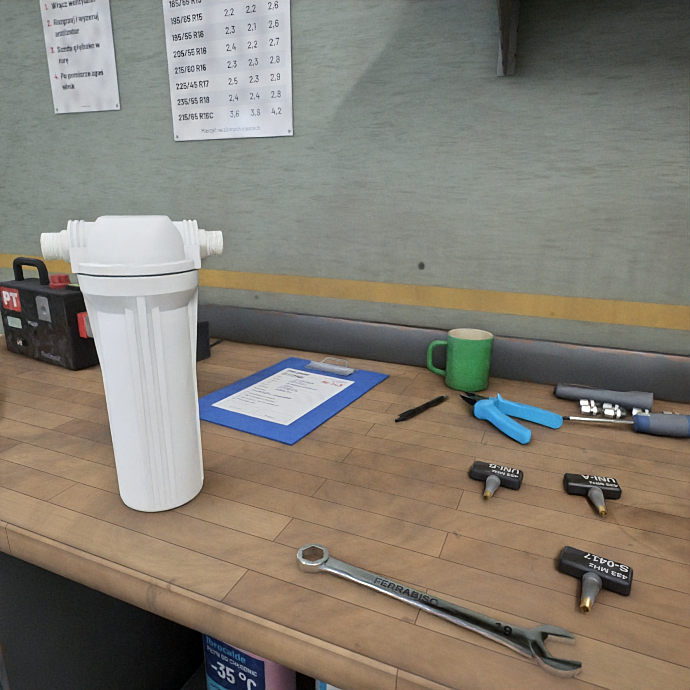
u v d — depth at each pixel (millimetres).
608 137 804
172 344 503
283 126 1010
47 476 608
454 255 947
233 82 1028
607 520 535
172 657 1044
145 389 499
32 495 570
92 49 1140
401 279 1000
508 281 921
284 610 415
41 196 1325
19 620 713
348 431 731
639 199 810
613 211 828
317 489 587
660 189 795
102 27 1115
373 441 702
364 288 1034
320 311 1089
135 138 1161
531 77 824
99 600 844
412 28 875
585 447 691
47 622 756
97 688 863
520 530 518
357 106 946
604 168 817
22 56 1229
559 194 852
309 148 1004
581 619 409
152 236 466
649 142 785
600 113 800
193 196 1140
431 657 374
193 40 1038
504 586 443
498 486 587
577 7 777
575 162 831
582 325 891
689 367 823
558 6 786
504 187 883
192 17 1026
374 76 920
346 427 744
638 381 858
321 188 1016
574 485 576
